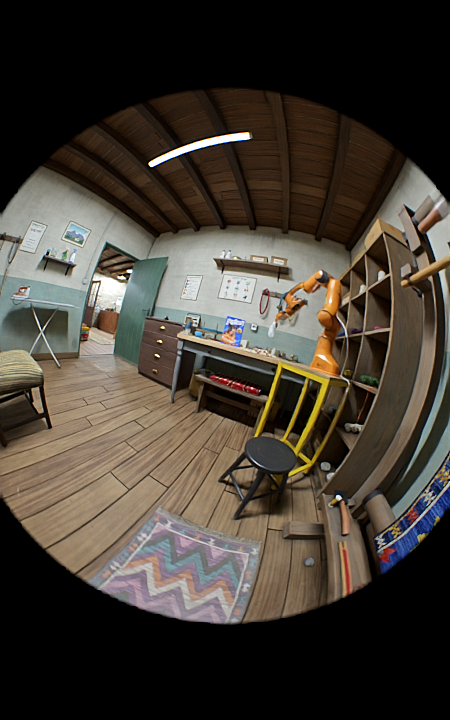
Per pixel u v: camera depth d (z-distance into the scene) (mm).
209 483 712
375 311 741
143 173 769
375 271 700
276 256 1872
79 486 304
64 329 1405
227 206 1567
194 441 1097
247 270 2006
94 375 1514
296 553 229
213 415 1615
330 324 762
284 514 510
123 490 450
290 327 1888
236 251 2034
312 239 1680
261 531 401
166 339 1916
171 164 719
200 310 2235
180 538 305
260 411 1365
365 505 214
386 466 255
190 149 469
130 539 203
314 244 1682
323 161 384
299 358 1872
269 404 956
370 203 552
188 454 929
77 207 668
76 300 1484
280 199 1198
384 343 726
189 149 467
